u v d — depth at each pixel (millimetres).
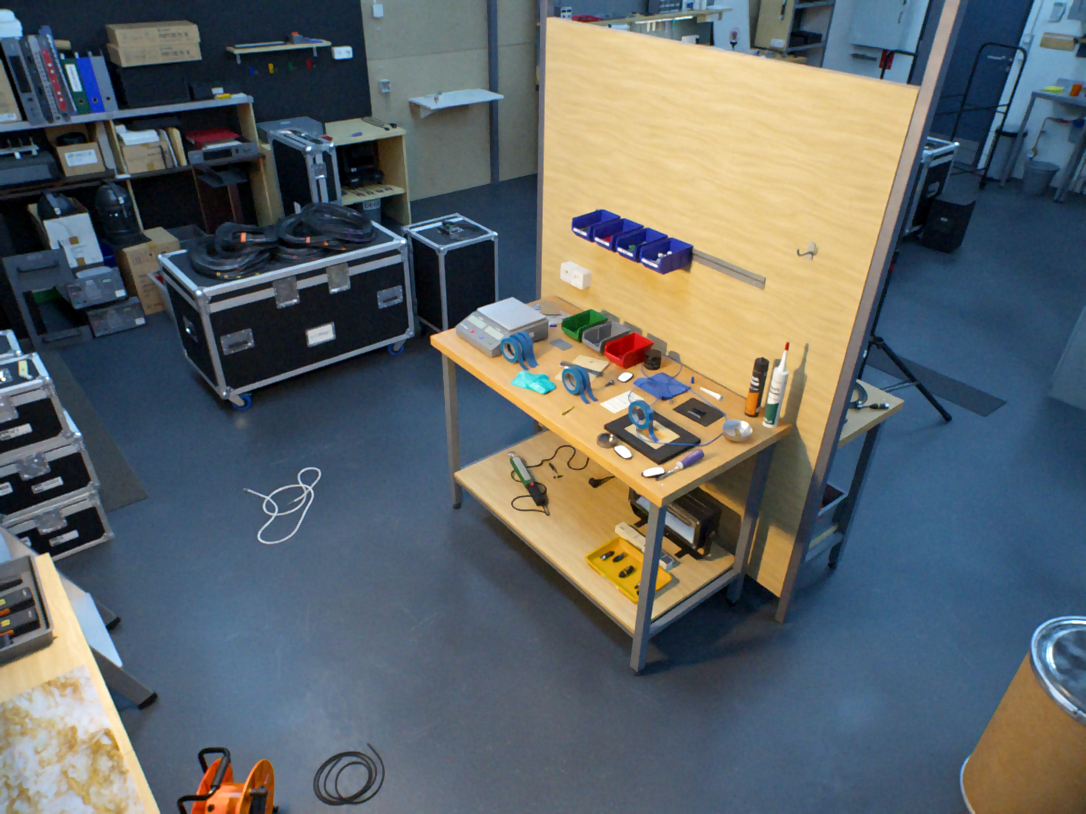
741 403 2831
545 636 3074
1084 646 2268
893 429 4318
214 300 3914
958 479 3963
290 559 3391
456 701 2822
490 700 2829
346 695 2834
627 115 2854
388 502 3715
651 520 2511
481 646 3027
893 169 2169
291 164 5244
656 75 2690
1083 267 6250
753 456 2952
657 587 2955
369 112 6497
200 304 3876
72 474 3222
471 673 2923
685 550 3169
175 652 2976
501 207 7136
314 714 2768
